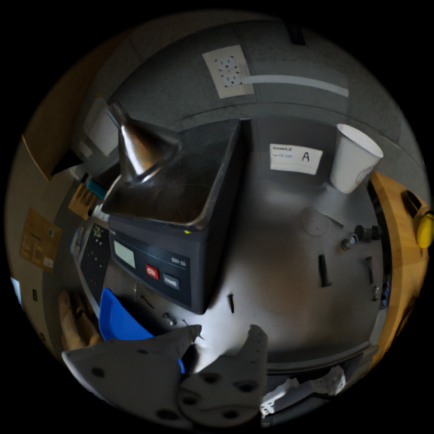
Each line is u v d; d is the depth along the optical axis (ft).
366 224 0.354
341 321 0.222
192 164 0.426
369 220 0.350
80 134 0.754
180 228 0.334
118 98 0.480
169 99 0.588
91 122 0.632
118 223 0.583
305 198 0.566
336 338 0.184
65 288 2.298
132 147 0.415
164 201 0.372
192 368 0.298
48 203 1.817
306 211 0.534
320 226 0.475
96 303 0.636
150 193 0.427
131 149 0.417
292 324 0.324
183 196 0.353
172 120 0.779
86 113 0.478
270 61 0.224
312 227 0.489
